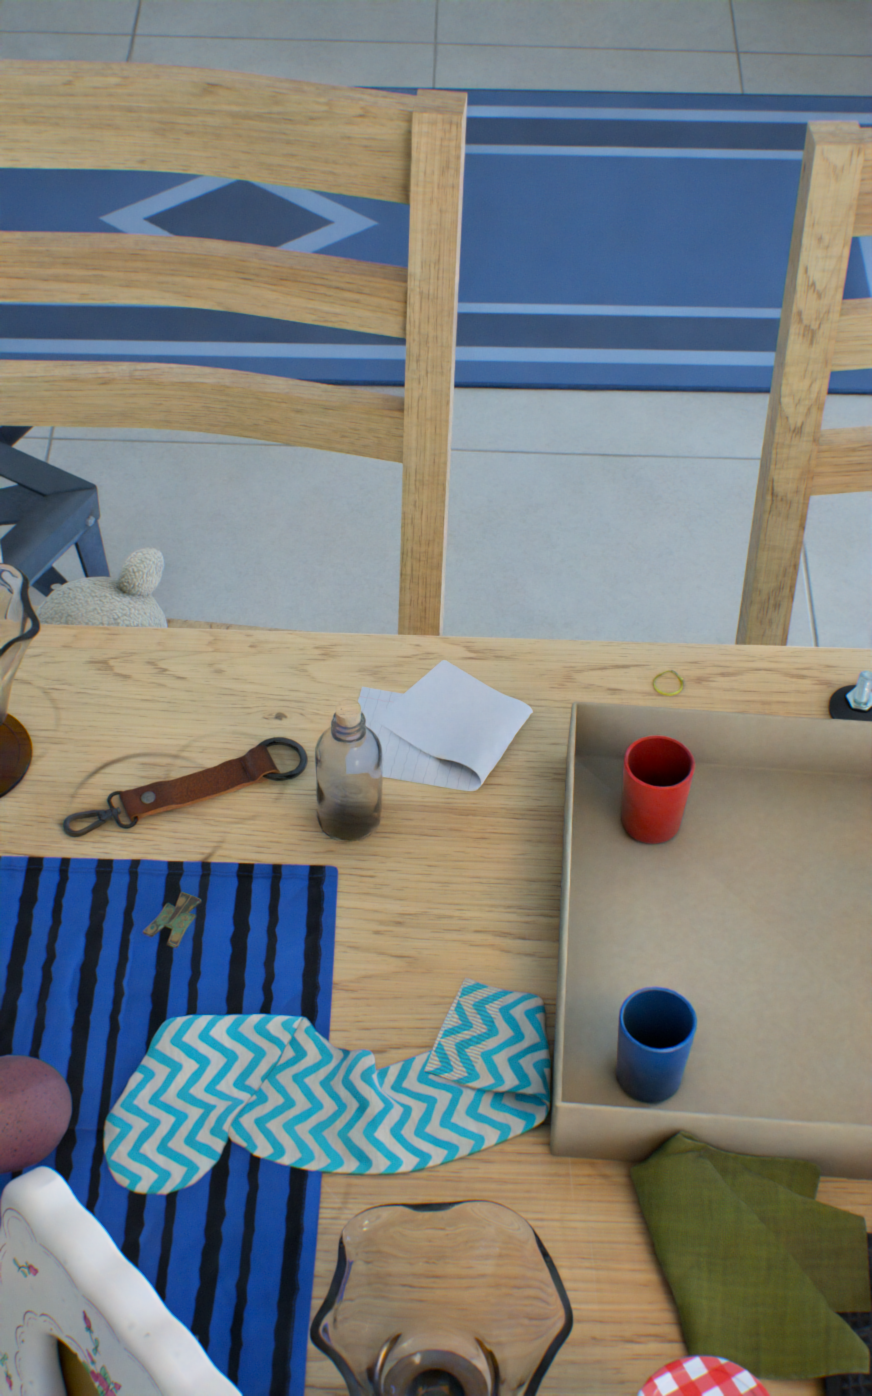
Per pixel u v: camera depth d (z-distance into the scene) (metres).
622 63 3.304
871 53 3.334
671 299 2.917
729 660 1.458
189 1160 1.198
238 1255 1.164
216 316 2.878
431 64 3.294
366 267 1.627
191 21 3.362
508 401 2.783
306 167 1.581
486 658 1.456
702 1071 1.242
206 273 1.648
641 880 1.331
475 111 3.203
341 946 1.299
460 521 2.635
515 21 3.378
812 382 1.630
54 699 1.425
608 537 2.621
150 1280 1.154
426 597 1.798
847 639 2.516
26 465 2.391
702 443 2.736
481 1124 1.216
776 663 1.457
